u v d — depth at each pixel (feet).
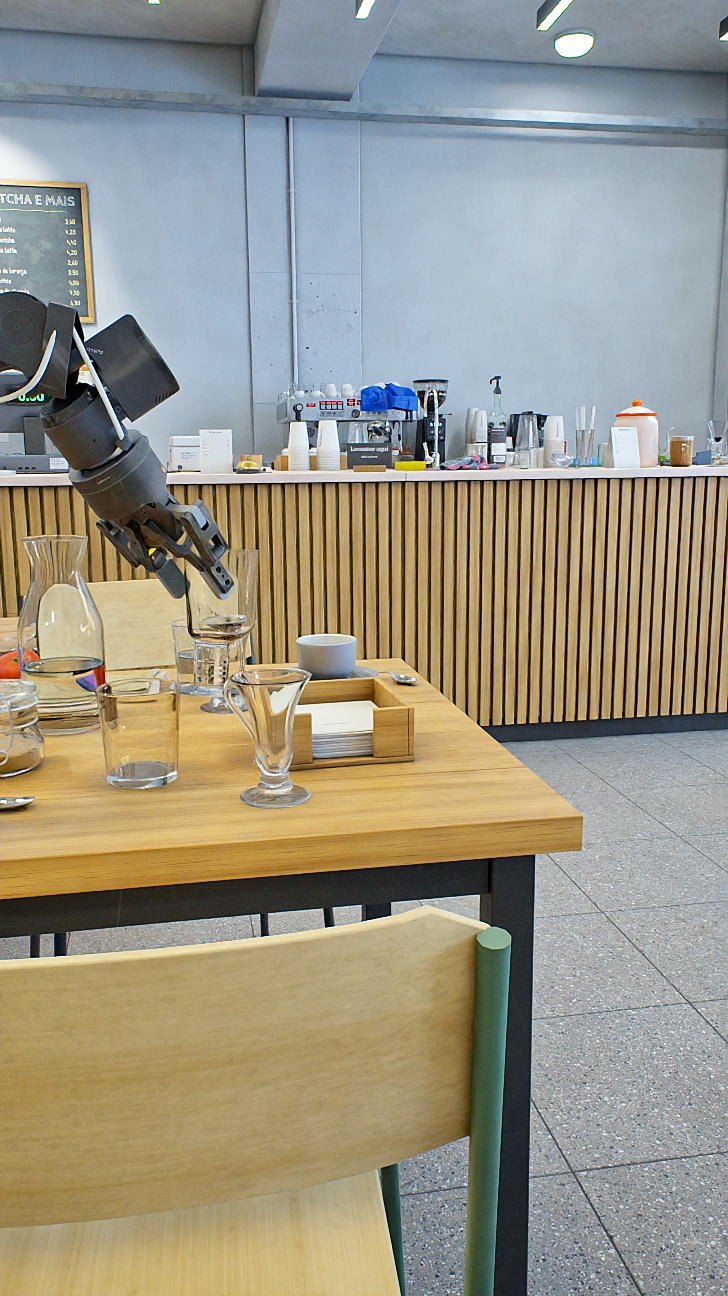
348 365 19.051
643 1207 4.742
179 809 2.918
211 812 2.891
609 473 11.629
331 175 18.402
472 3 16.240
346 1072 1.736
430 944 1.690
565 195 19.266
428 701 4.163
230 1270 2.494
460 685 11.886
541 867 8.576
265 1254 2.541
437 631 11.716
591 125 18.580
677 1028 6.186
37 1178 1.692
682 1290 4.286
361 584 11.455
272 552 11.225
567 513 11.744
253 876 2.697
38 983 1.546
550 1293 4.270
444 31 17.278
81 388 2.854
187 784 3.140
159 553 3.259
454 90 18.571
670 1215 4.694
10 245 17.674
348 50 15.803
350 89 17.459
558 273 19.506
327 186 18.423
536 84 18.813
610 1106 5.459
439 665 11.797
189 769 3.290
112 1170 1.704
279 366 18.827
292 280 18.533
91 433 2.825
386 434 17.832
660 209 19.641
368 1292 2.426
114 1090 1.642
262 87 17.333
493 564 11.758
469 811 2.878
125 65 17.533
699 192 19.720
